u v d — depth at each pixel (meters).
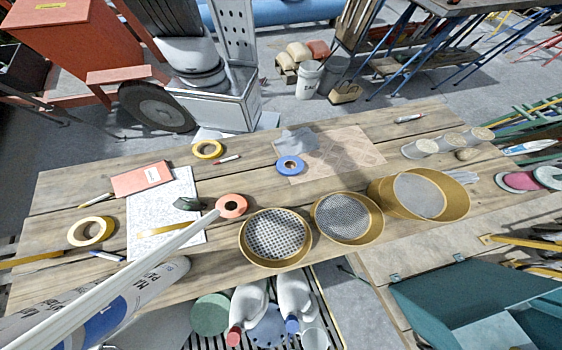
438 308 0.343
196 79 0.308
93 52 0.857
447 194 0.319
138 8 0.204
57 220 0.344
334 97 1.511
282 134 0.449
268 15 1.929
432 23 1.477
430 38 1.642
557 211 0.560
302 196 0.373
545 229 0.506
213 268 0.309
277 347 0.572
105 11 0.913
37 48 0.787
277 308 0.552
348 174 0.399
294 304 0.389
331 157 0.418
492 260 0.492
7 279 0.700
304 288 0.450
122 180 0.369
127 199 0.361
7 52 1.027
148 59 1.165
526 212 0.557
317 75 1.328
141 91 0.918
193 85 0.325
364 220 0.351
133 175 0.375
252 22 0.273
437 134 0.456
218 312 0.463
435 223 0.350
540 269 0.435
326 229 0.332
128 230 0.333
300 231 0.340
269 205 0.363
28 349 0.067
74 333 0.131
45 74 1.073
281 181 0.389
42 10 0.758
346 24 1.456
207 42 0.263
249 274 0.305
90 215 0.349
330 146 0.433
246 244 0.317
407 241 0.513
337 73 1.373
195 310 0.464
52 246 0.322
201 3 1.875
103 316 0.152
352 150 0.428
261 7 1.849
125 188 0.361
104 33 0.822
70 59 0.863
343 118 0.479
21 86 0.964
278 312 0.548
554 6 1.043
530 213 0.556
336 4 1.989
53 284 0.295
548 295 0.365
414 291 0.409
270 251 0.323
